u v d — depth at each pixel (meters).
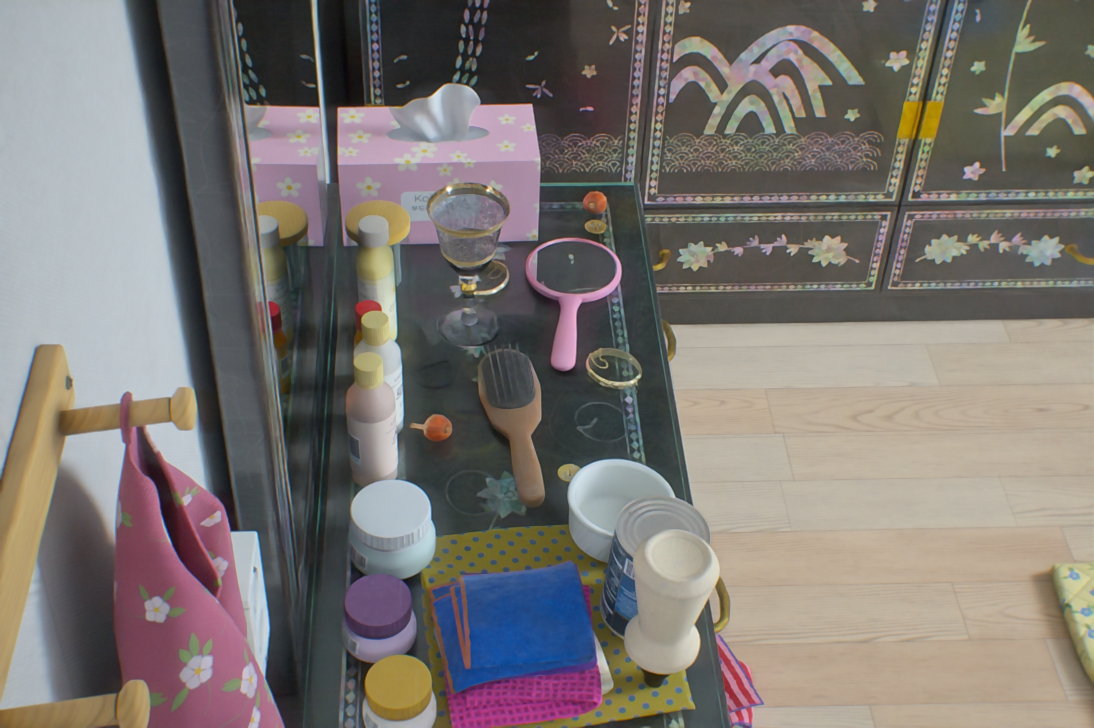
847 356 2.889
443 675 1.460
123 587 0.765
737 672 2.317
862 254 2.798
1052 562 2.544
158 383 1.048
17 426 0.702
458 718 1.415
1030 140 2.660
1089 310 2.979
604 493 1.619
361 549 1.527
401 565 1.524
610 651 1.488
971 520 2.603
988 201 2.739
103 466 0.879
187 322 1.168
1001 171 2.698
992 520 2.605
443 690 1.448
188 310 1.174
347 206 1.884
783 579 2.492
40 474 0.698
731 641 2.398
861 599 2.470
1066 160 2.693
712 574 1.342
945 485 2.659
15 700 0.702
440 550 1.570
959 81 2.572
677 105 2.563
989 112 2.616
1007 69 2.563
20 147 0.723
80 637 0.822
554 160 2.618
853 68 2.540
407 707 1.373
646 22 2.458
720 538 2.550
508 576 1.517
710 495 2.619
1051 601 2.485
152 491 0.747
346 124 1.905
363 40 2.446
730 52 2.504
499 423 1.687
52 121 0.782
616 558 1.449
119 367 0.925
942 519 2.602
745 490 2.630
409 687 1.387
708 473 2.656
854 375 2.851
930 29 2.503
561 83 2.520
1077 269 2.856
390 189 1.874
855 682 2.353
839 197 2.710
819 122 2.605
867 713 2.314
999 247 2.809
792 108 2.583
